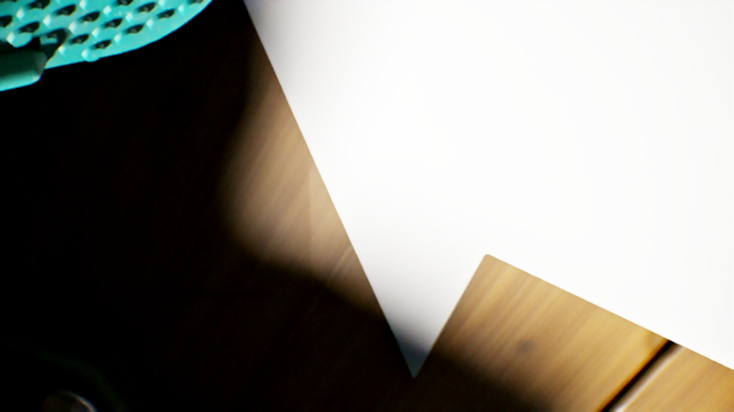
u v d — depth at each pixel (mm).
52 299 197
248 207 175
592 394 177
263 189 173
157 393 202
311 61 158
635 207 157
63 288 195
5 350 189
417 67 154
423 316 176
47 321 197
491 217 163
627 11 142
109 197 181
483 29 149
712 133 148
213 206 177
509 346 176
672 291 162
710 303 161
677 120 148
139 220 182
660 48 143
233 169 172
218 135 170
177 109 169
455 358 180
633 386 176
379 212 168
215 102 167
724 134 147
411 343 179
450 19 149
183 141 172
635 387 176
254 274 182
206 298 187
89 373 188
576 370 175
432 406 187
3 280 198
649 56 144
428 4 149
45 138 178
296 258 178
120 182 179
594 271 164
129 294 191
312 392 192
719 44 141
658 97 147
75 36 107
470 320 175
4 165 184
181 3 115
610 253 161
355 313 180
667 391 173
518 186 160
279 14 155
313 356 187
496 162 159
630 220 158
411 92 156
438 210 165
